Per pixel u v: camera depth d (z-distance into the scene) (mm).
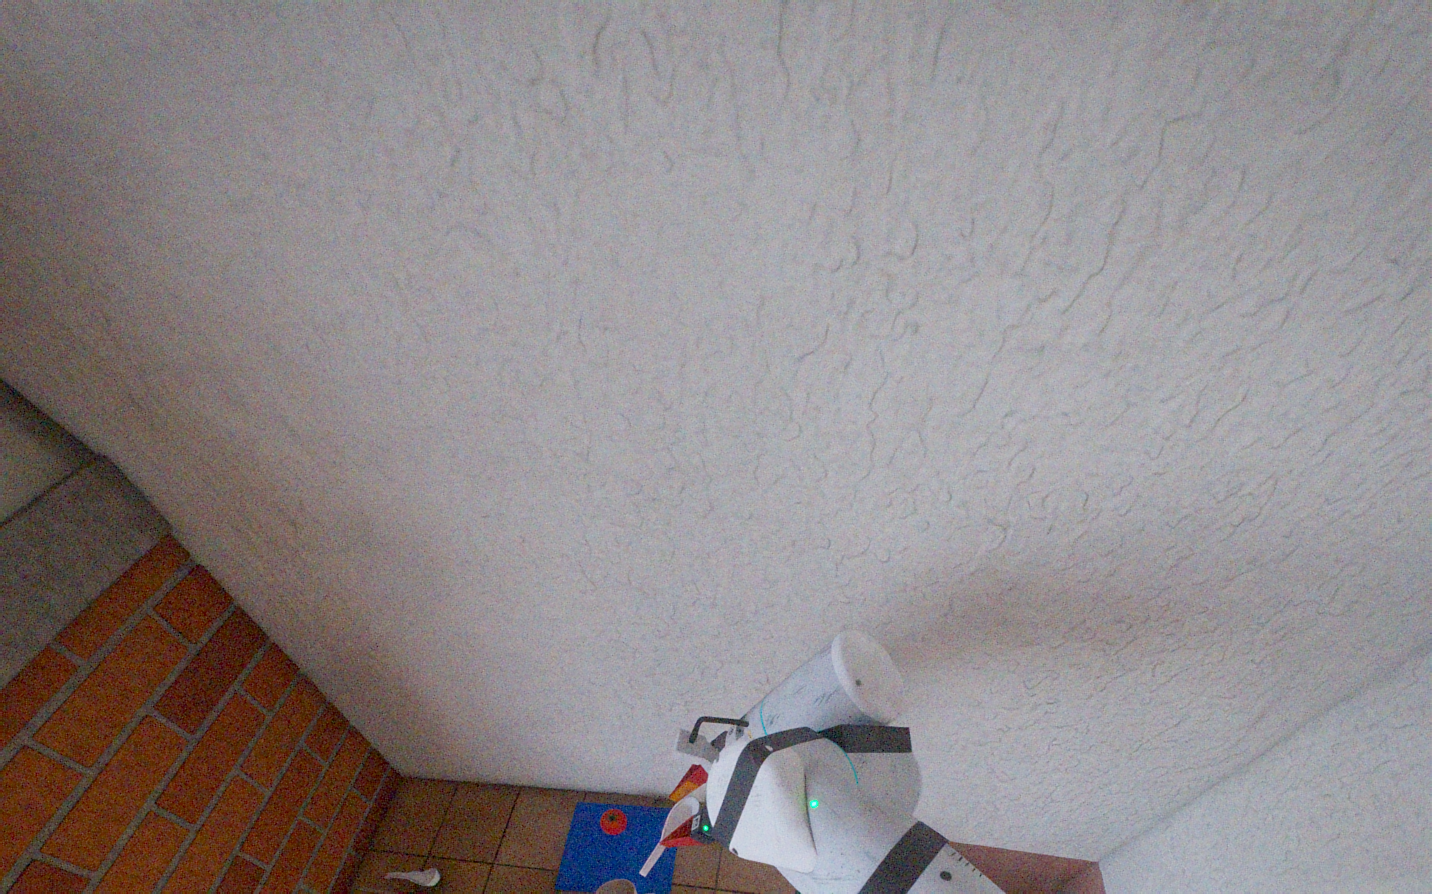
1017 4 225
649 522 539
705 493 503
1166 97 243
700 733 885
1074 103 250
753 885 1007
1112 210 285
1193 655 582
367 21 250
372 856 1039
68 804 528
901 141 274
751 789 362
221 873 728
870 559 547
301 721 837
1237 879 737
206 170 307
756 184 298
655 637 697
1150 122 251
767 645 687
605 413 441
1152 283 311
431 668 795
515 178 305
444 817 1084
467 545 584
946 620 605
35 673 482
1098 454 413
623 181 303
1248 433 376
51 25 253
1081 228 294
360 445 481
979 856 1147
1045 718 727
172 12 248
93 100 279
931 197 293
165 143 295
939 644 640
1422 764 508
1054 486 444
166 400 447
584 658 748
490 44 255
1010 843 1074
